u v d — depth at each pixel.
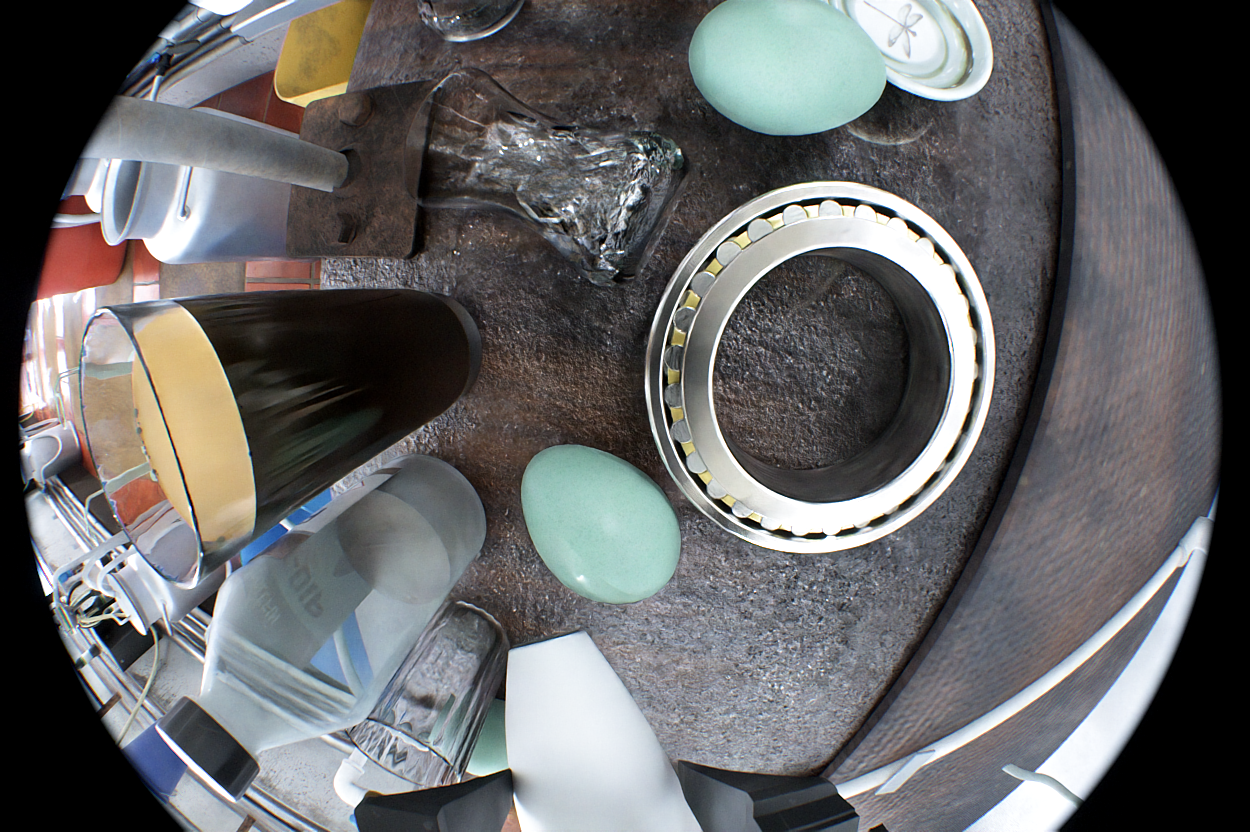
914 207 0.122
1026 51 0.109
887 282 0.155
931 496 0.153
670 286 0.141
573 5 0.140
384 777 0.883
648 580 0.157
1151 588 0.167
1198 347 0.117
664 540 0.159
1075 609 0.186
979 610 0.190
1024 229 0.145
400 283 0.186
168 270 0.984
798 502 0.160
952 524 0.195
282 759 0.791
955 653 0.201
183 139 0.074
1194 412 0.130
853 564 0.207
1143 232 0.111
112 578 0.677
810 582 0.212
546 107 0.157
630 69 0.149
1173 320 0.120
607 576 0.151
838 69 0.098
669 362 0.153
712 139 0.156
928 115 0.138
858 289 0.168
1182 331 0.119
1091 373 0.143
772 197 0.128
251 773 0.064
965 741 0.219
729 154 0.157
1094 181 0.113
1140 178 0.101
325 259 0.187
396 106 0.155
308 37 0.233
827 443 0.189
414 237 0.174
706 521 0.207
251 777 0.064
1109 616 0.186
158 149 0.067
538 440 0.202
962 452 0.146
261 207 0.599
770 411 0.188
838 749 0.260
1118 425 0.147
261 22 0.122
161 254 0.478
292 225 0.175
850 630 0.221
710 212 0.165
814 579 0.211
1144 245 0.114
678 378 0.154
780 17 0.090
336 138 0.160
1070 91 0.101
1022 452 0.169
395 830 0.077
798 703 0.243
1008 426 0.176
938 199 0.150
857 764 0.242
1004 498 0.178
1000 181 0.141
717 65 0.109
